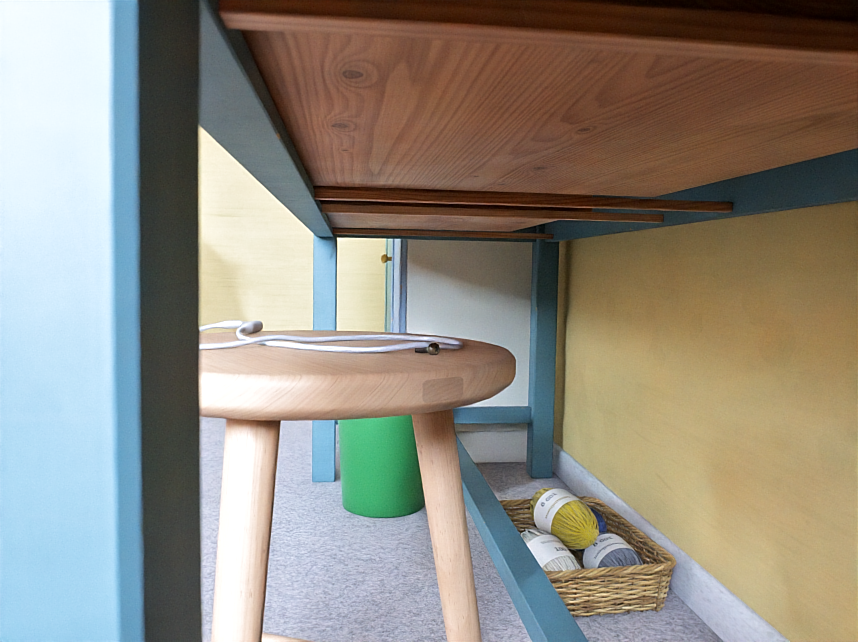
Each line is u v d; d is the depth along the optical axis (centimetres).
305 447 206.9
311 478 176.3
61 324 11.4
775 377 91.0
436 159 60.9
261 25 23.9
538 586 78.1
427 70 33.9
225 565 45.1
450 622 60.0
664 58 31.2
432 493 58.6
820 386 82.2
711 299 107.6
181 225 14.9
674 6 26.7
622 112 41.9
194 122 15.9
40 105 11.2
